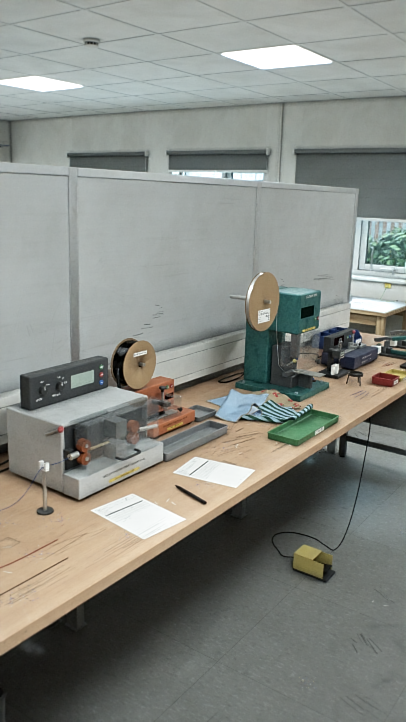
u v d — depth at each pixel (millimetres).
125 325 2498
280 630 2590
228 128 6803
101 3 3235
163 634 2544
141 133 7480
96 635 2525
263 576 2963
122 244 2411
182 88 5746
